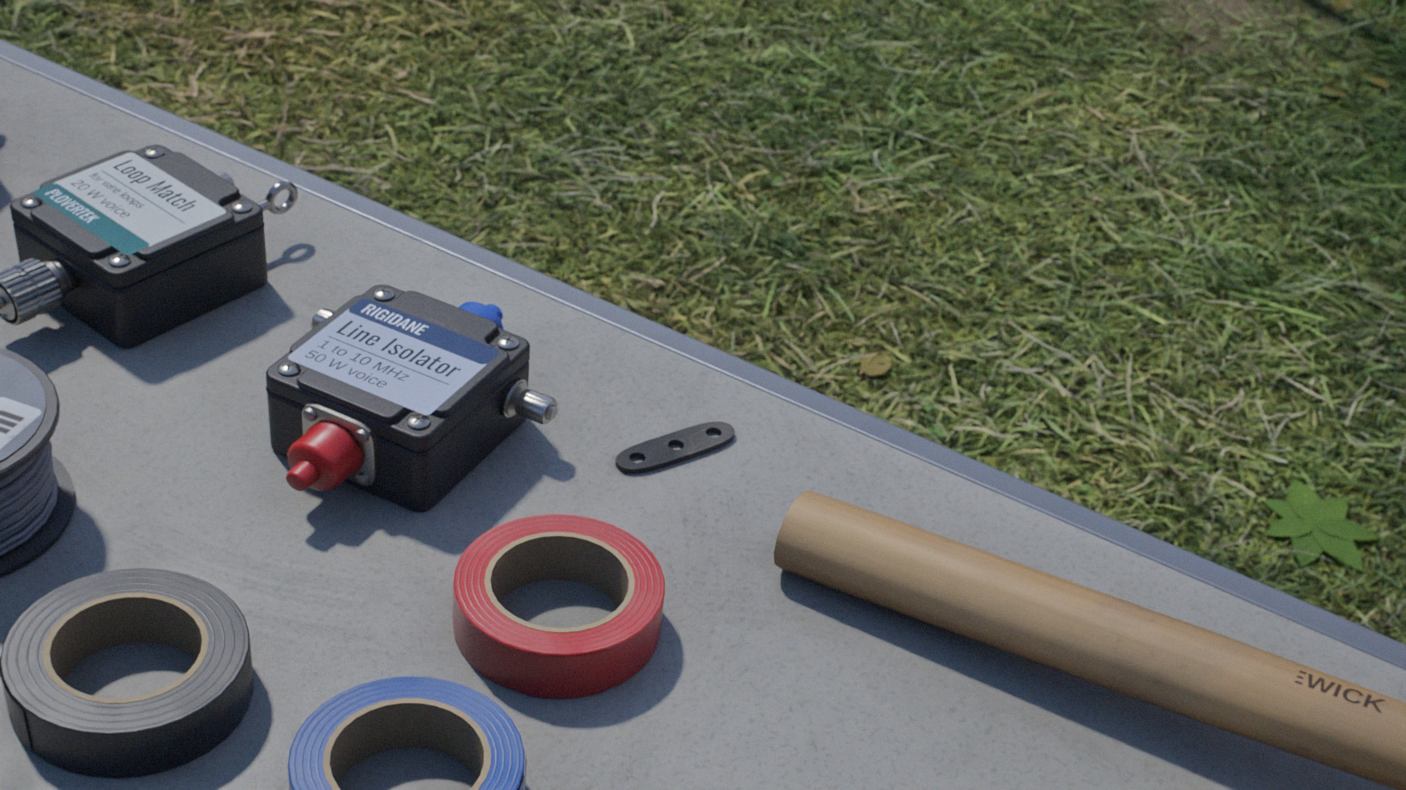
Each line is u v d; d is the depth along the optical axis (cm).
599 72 220.8
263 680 54.7
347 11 226.7
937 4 240.5
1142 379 183.3
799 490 62.7
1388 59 238.2
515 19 226.8
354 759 52.5
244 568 58.0
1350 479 176.7
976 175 210.6
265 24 222.8
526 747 53.6
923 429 176.8
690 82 221.4
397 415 58.7
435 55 221.3
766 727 54.9
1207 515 169.9
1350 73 235.7
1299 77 233.9
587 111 212.6
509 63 217.8
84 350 65.2
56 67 78.6
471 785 52.4
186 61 213.0
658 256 194.0
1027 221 205.1
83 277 64.6
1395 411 183.7
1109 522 62.7
